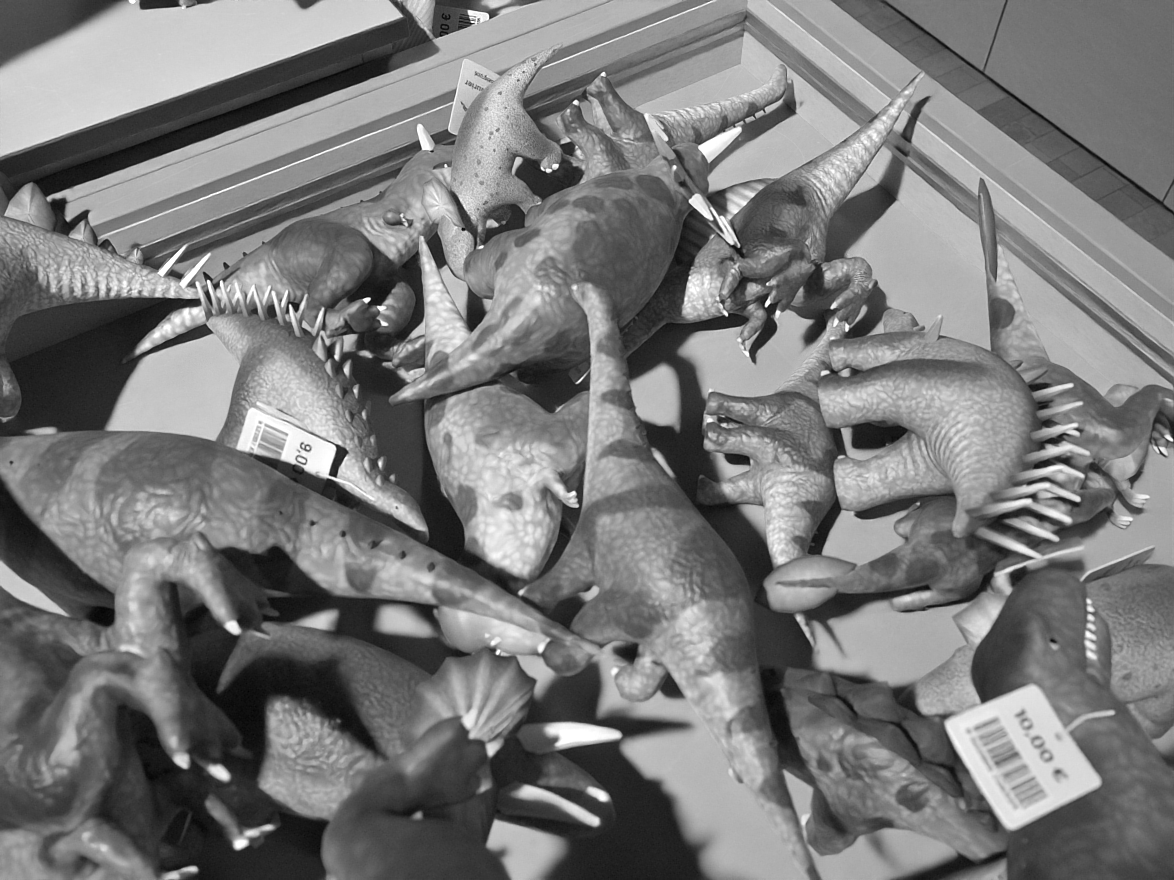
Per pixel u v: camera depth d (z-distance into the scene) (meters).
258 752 0.368
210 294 0.524
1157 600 0.410
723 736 0.360
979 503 0.390
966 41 2.014
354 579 0.405
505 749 0.379
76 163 0.566
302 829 0.430
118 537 0.393
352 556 0.404
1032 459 0.414
